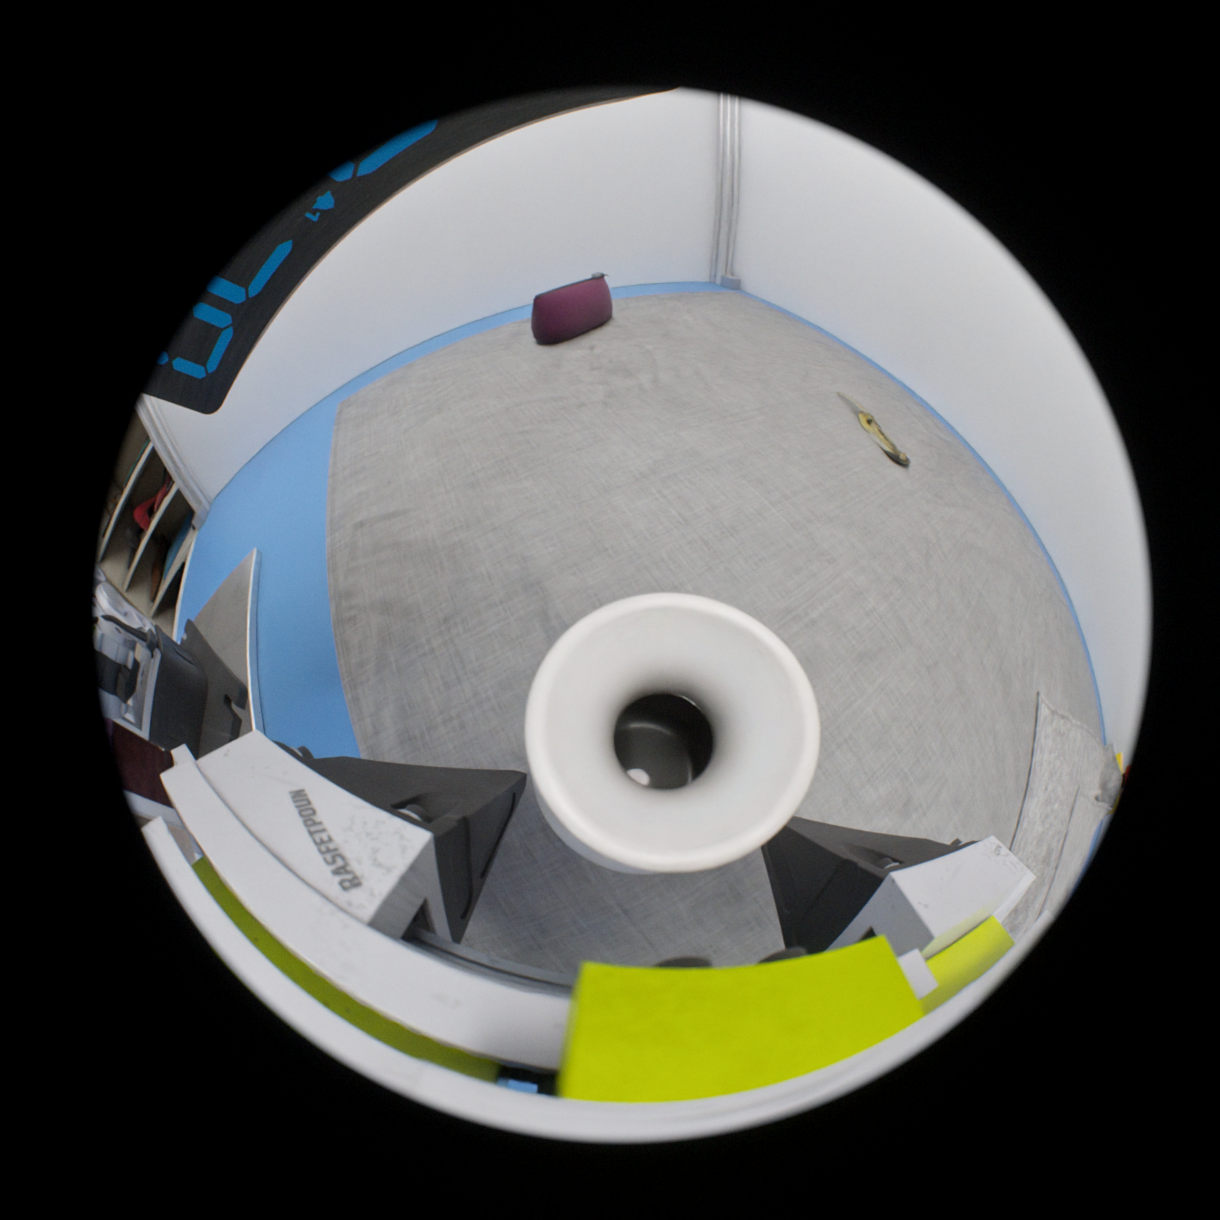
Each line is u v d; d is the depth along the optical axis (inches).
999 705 6.30
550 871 5.48
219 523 10.26
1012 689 6.44
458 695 6.91
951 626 7.44
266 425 12.06
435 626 7.56
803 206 9.10
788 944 2.16
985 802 5.16
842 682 6.94
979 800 5.24
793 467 9.71
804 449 10.13
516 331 14.62
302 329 9.20
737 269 18.29
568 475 9.43
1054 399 4.16
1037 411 5.98
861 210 6.18
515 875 5.41
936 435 11.77
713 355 12.91
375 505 9.30
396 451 10.41
